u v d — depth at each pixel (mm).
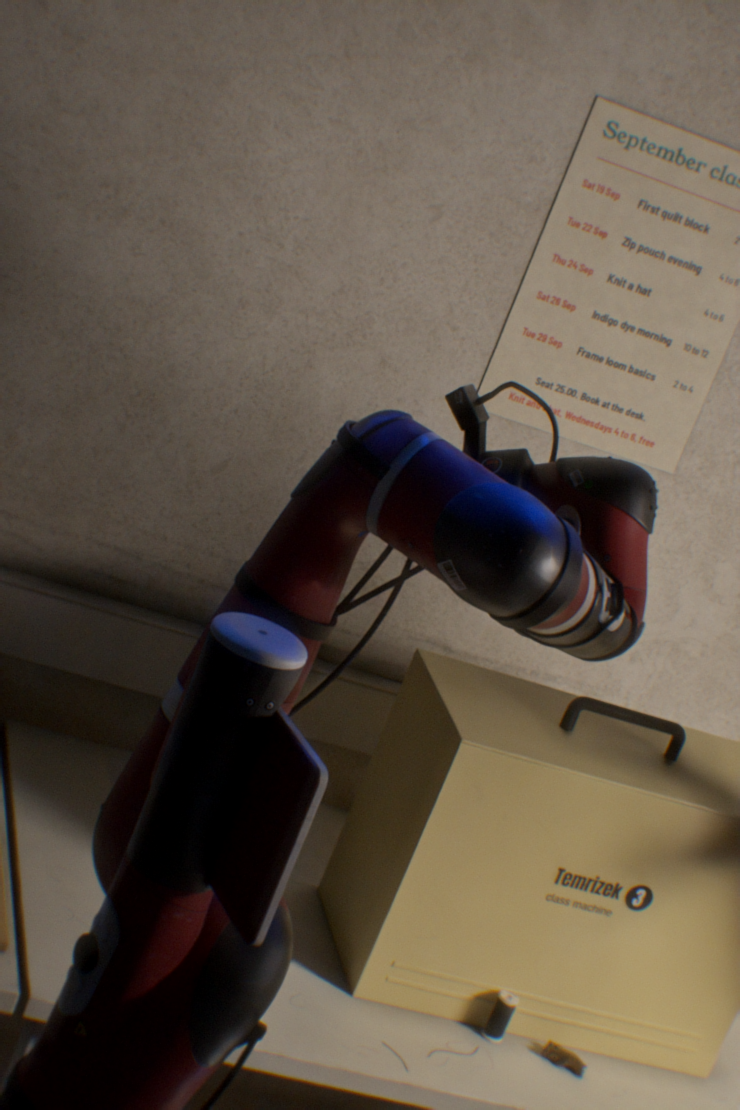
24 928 2383
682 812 2511
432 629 2980
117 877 1841
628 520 2283
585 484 2290
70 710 2924
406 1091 2394
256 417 2824
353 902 2602
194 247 2728
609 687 3063
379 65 2688
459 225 2781
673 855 2530
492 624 2994
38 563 2841
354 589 2050
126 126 2658
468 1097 2412
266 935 1875
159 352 2769
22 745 2793
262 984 1860
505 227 2793
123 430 2797
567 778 2467
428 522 1909
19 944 2372
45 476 2800
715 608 3049
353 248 2767
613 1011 2595
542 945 2542
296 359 2806
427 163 2744
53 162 2658
